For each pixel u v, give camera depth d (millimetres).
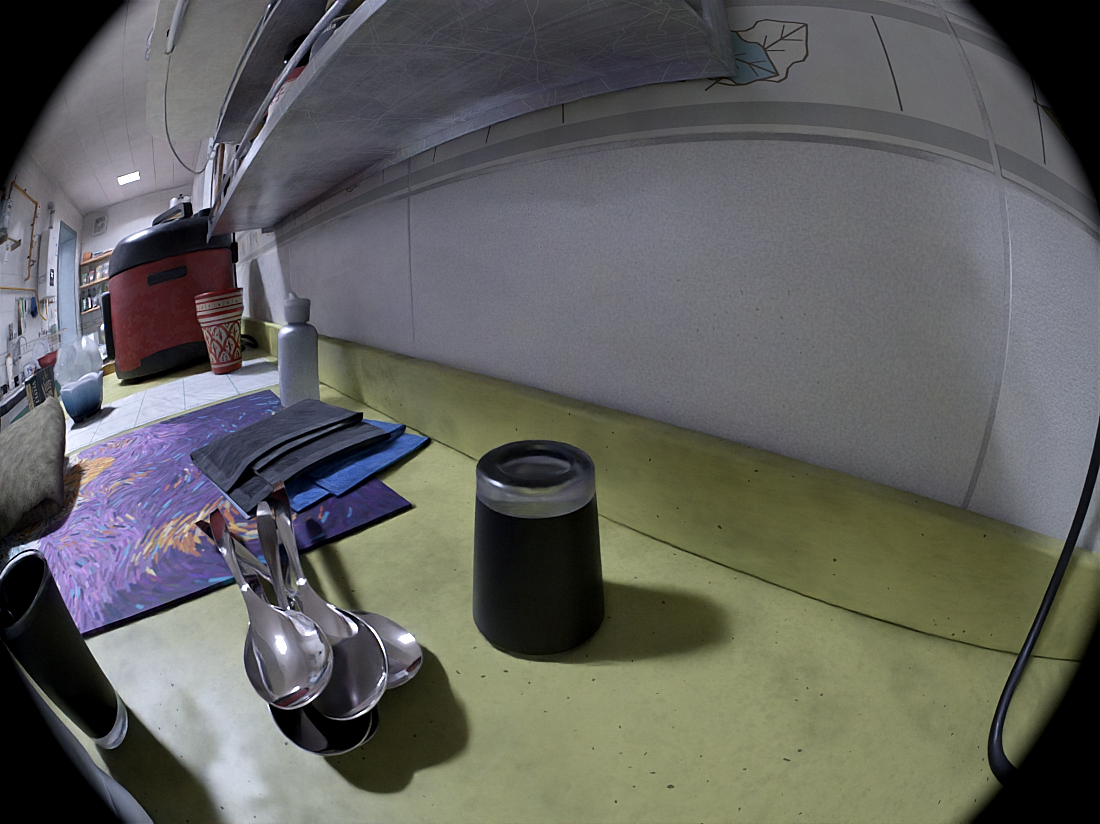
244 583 110
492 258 230
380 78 134
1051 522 62
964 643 86
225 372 490
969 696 61
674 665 118
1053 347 58
